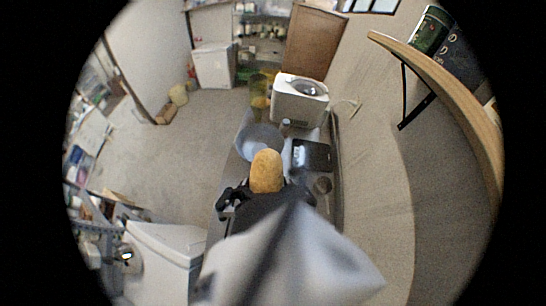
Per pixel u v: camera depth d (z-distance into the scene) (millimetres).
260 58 1647
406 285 109
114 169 932
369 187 361
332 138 682
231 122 1694
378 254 236
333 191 555
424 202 156
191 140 1462
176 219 1007
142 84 883
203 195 1199
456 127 87
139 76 768
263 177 218
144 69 796
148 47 650
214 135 1554
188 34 1220
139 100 937
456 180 87
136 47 466
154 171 1160
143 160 1171
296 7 461
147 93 1044
